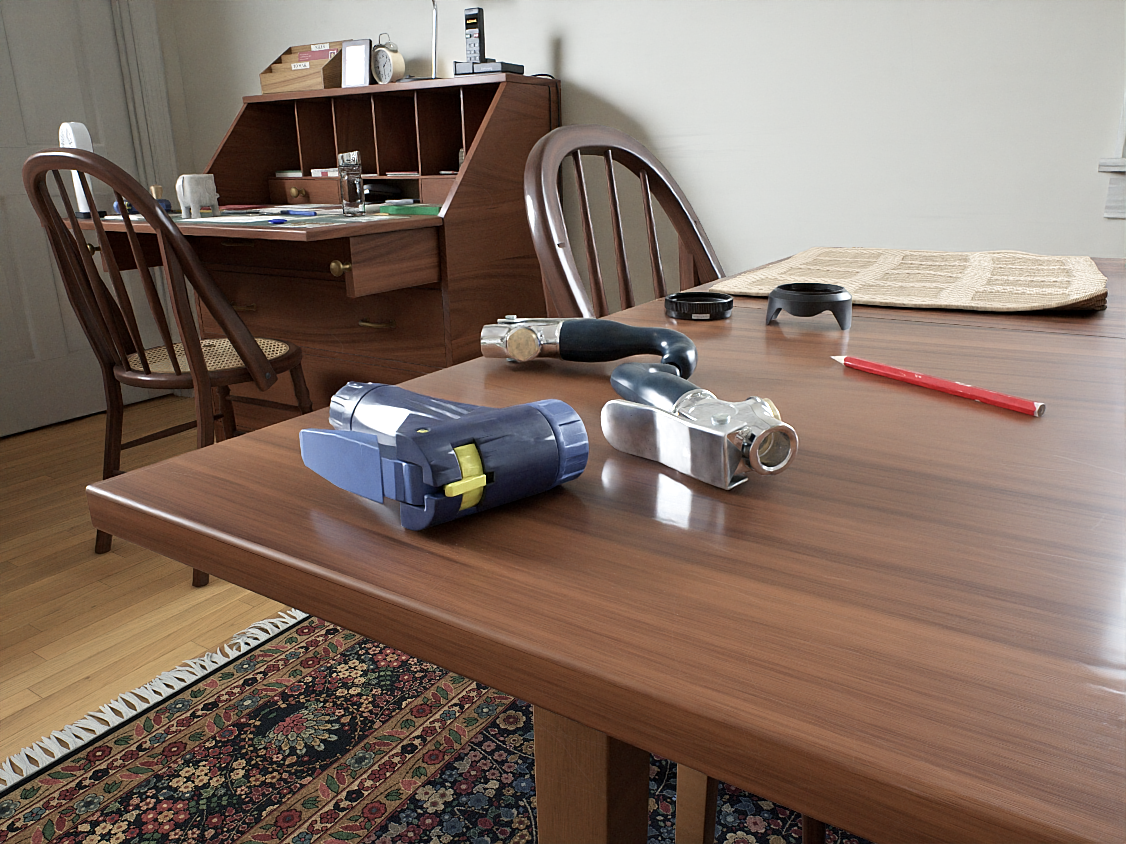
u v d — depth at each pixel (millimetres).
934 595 268
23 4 2668
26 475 2473
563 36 2174
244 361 1774
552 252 974
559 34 2179
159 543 350
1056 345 605
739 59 1943
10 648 1579
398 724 1337
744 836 1103
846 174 1879
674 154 2090
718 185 2049
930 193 1795
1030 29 1623
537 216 985
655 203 2153
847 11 1792
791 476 369
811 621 254
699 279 1292
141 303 3141
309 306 2197
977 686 222
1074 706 213
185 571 1867
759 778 211
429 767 1241
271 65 2539
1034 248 1715
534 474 331
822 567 287
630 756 421
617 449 399
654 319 732
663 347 535
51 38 2751
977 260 1044
